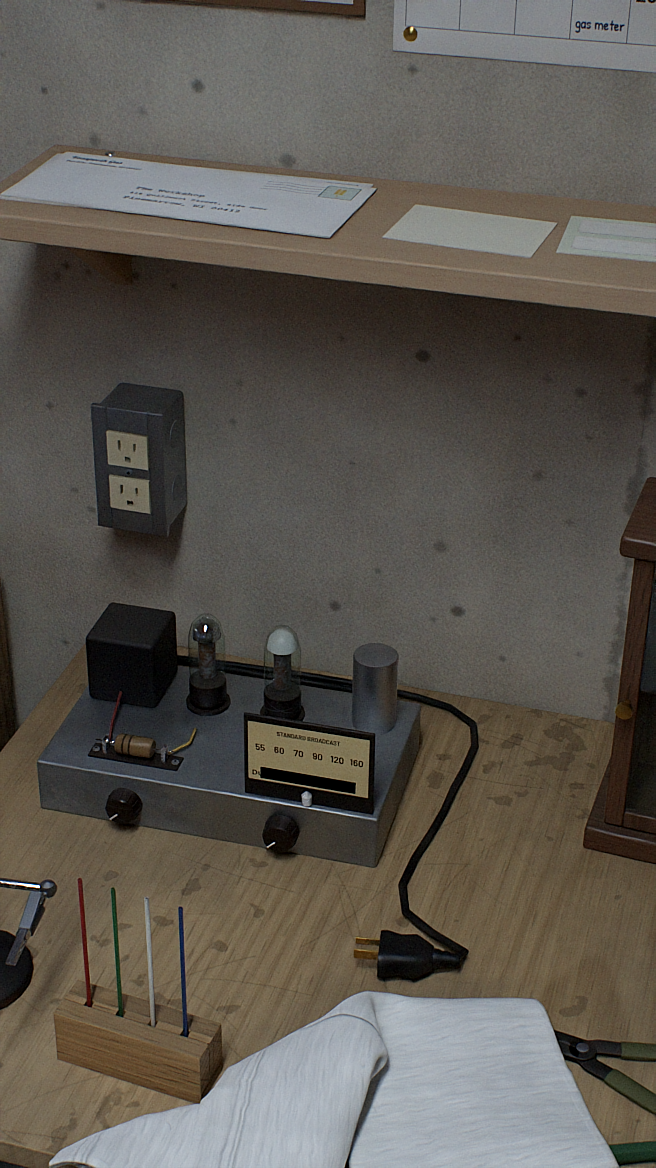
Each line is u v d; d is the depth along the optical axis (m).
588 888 1.240
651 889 1.240
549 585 1.376
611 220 1.173
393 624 1.437
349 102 1.231
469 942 1.191
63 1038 1.083
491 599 1.398
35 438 1.450
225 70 1.246
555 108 1.191
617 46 1.158
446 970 1.167
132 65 1.264
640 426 1.287
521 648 1.412
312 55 1.222
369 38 1.204
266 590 1.458
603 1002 1.144
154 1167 1.009
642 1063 1.098
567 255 1.117
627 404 1.281
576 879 1.248
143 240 1.151
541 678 1.421
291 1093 1.038
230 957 1.176
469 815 1.310
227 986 1.152
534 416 1.308
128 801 1.269
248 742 1.233
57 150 1.297
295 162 1.264
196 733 1.320
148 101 1.274
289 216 1.169
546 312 1.265
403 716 1.342
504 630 1.409
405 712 1.346
